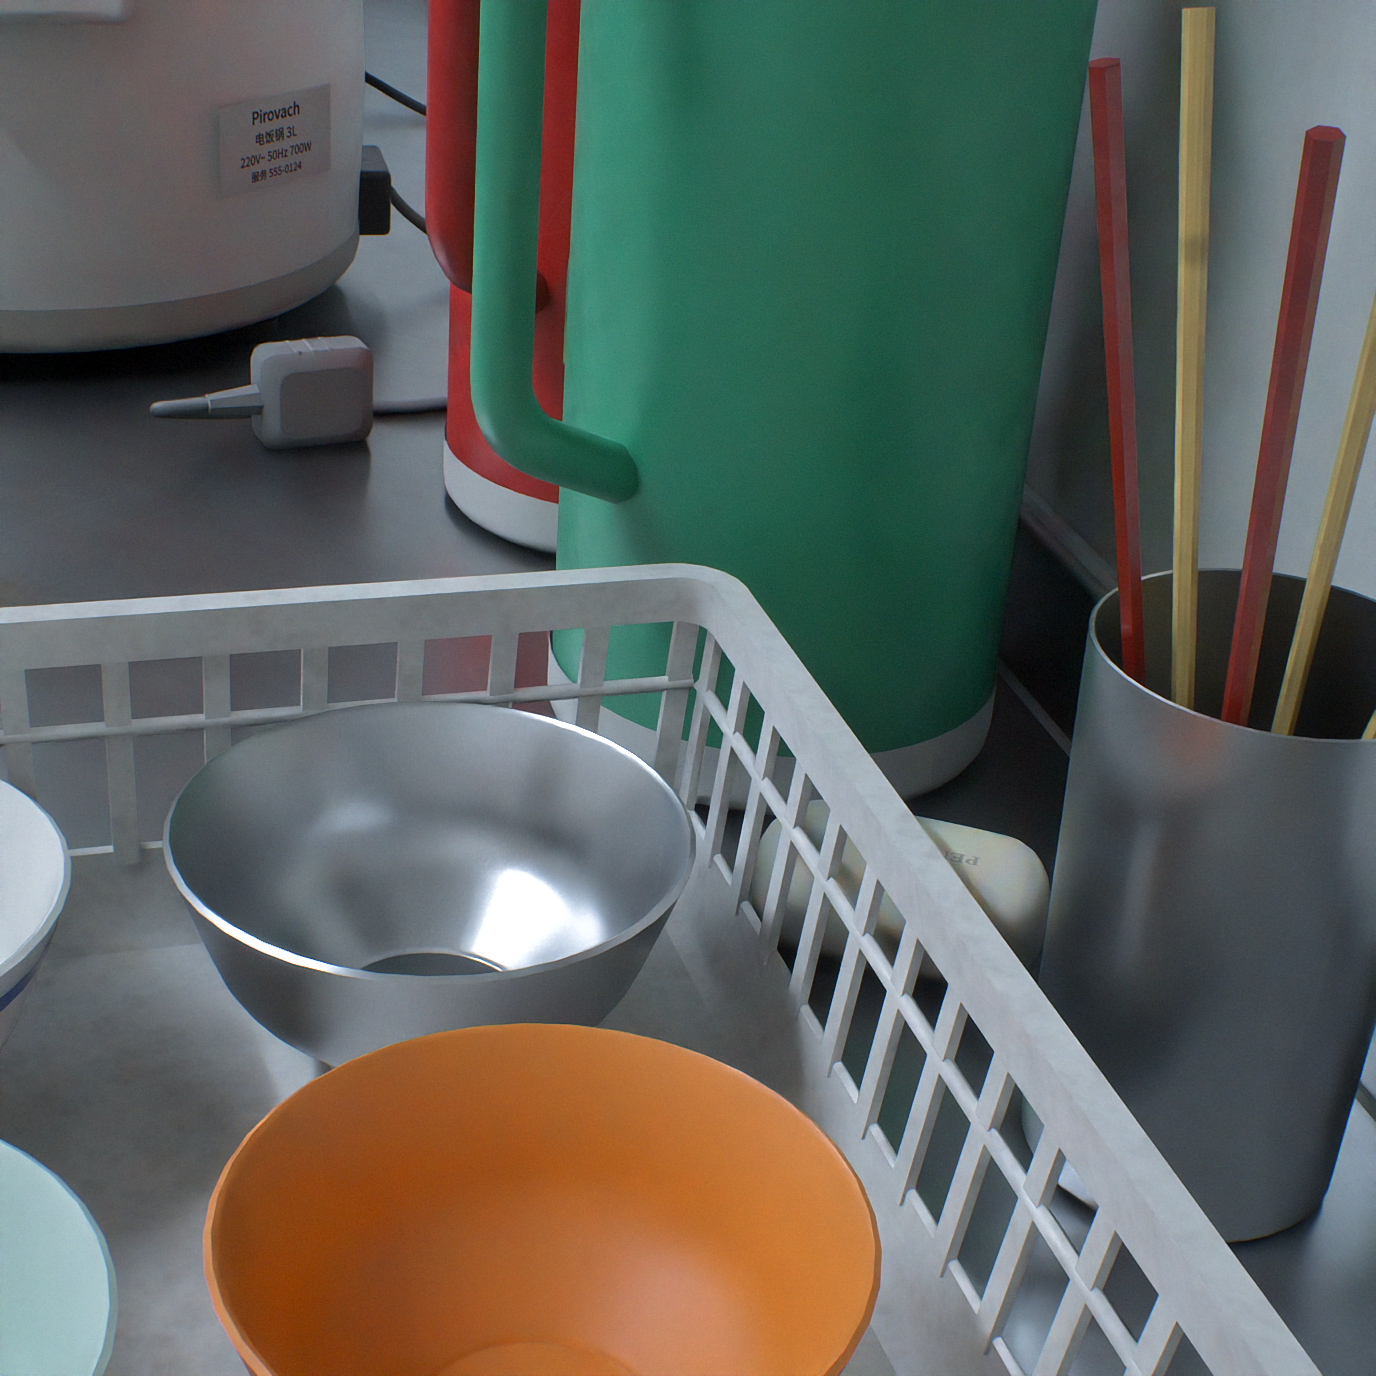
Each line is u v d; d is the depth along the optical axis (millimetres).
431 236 694
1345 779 442
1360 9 538
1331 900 457
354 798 558
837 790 501
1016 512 644
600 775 550
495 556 779
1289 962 463
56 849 494
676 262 578
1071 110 585
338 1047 482
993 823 650
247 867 536
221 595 548
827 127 550
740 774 633
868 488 595
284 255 920
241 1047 533
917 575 614
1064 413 701
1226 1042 473
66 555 757
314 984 467
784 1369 417
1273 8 574
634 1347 441
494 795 563
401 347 947
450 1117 448
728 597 567
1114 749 463
